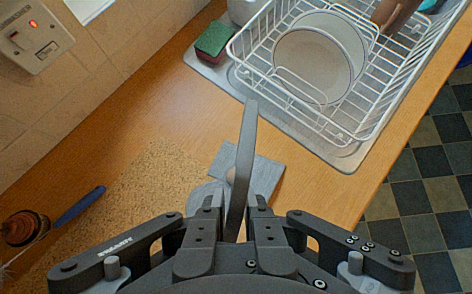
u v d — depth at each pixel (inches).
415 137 60.00
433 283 50.70
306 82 19.15
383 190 56.13
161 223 4.59
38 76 16.30
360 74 18.01
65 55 16.86
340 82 17.72
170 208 19.38
